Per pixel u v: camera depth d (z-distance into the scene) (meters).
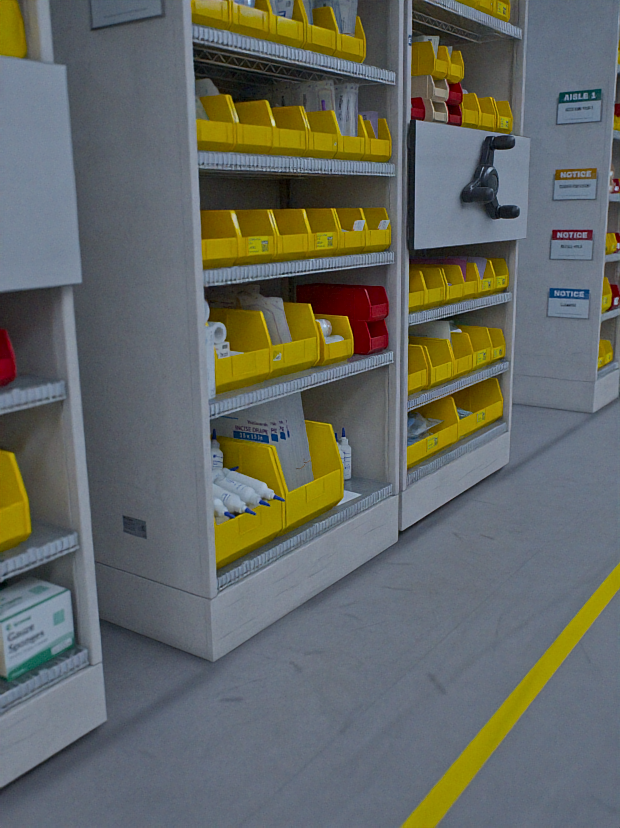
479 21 2.801
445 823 1.502
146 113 1.816
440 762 1.667
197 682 1.963
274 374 2.206
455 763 1.662
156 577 2.108
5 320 1.680
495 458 3.380
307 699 1.888
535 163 4.332
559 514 2.989
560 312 4.410
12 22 1.439
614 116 4.208
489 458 3.328
